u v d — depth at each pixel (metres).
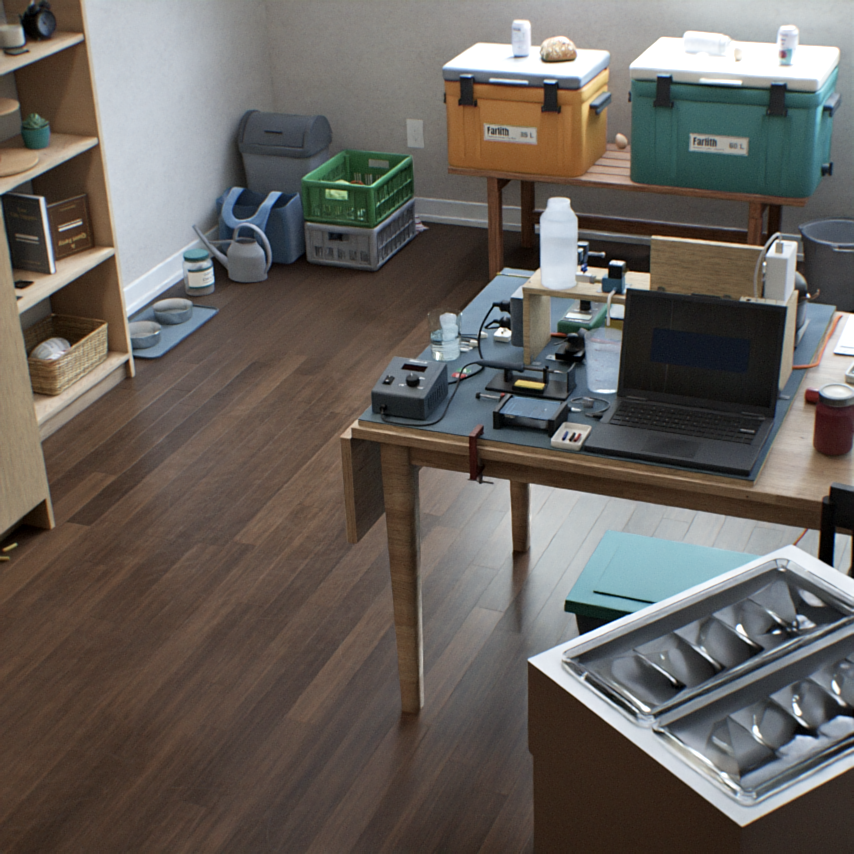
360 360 5.420
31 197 4.853
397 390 3.307
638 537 3.989
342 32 6.408
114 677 3.852
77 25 4.830
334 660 3.883
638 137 5.536
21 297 4.790
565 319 3.650
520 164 5.750
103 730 3.670
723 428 3.193
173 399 5.202
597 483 3.225
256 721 3.680
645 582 3.799
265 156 6.296
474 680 3.791
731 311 3.207
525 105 5.642
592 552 4.280
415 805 3.404
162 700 3.764
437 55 6.297
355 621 4.028
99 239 5.158
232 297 5.956
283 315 5.788
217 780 3.499
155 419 5.077
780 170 5.397
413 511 3.444
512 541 4.295
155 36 5.775
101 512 4.563
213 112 6.233
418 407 3.290
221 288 6.039
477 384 3.446
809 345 3.564
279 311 5.822
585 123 5.651
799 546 4.271
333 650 3.920
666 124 5.476
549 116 5.626
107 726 3.683
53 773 3.540
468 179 6.486
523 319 3.478
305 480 4.688
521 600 4.087
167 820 3.389
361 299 5.896
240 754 3.576
